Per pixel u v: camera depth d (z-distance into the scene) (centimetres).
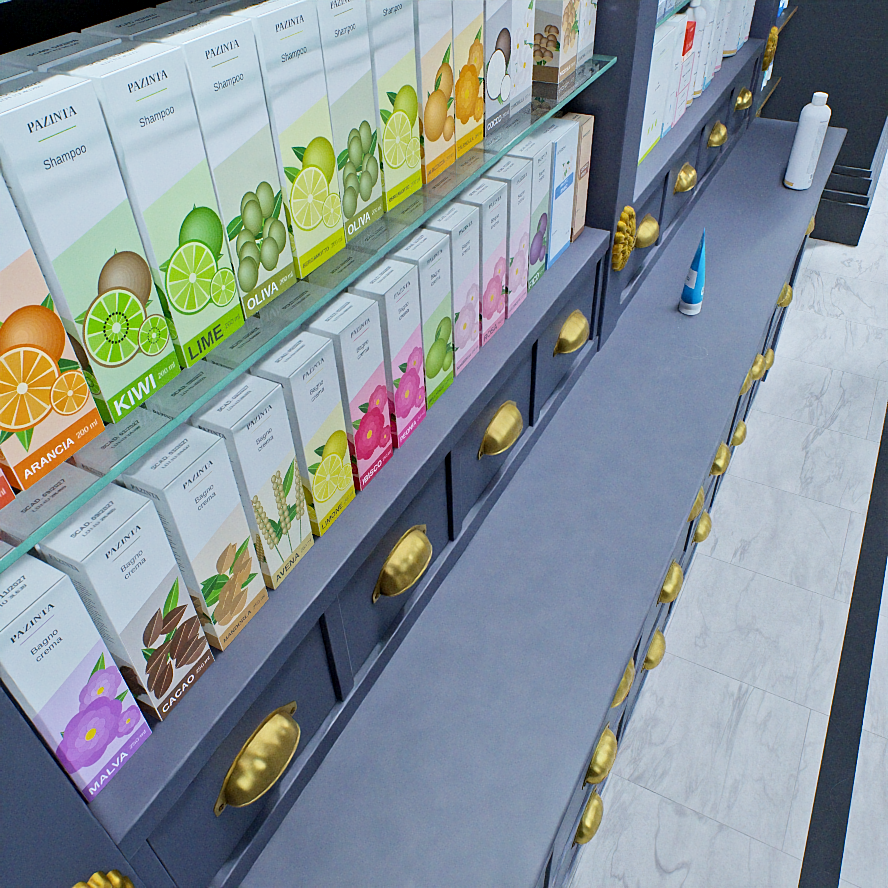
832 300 294.5
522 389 110.7
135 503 53.9
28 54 46.1
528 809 79.2
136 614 56.0
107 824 56.6
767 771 160.2
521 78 90.6
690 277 142.4
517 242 100.6
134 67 44.0
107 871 54.8
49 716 51.5
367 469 81.2
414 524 89.8
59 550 50.8
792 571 198.7
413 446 86.6
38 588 48.5
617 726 136.5
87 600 53.7
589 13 102.6
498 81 85.0
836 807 154.4
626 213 125.6
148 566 55.7
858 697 172.0
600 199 121.8
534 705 87.9
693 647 182.8
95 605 53.5
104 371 48.4
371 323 73.2
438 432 88.3
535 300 109.0
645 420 124.6
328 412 71.4
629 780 159.7
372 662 88.7
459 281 88.9
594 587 100.0
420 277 80.1
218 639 66.2
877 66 289.0
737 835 151.0
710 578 197.9
